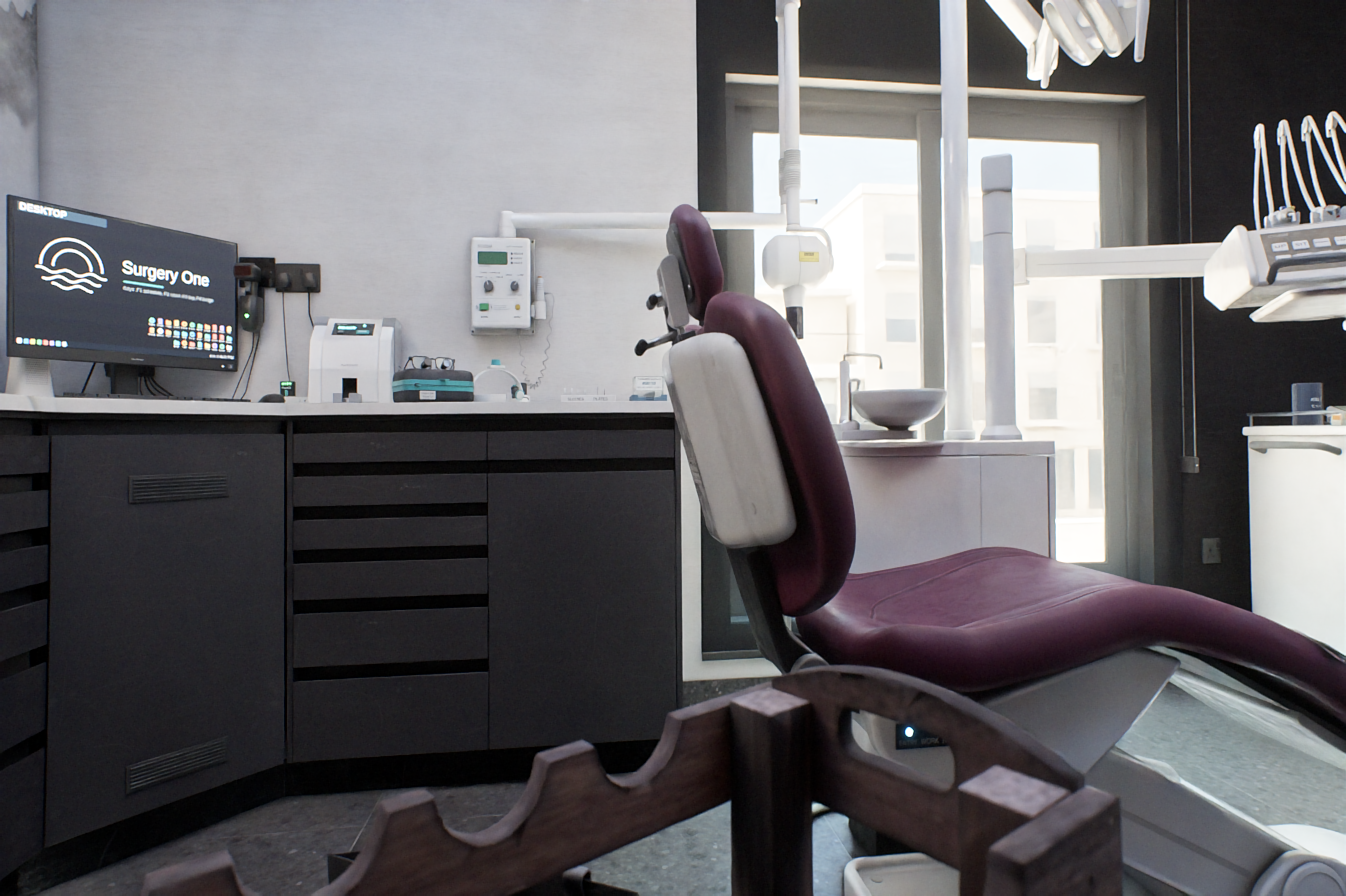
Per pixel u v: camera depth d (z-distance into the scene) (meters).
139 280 2.308
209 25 2.588
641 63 2.781
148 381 2.546
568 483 2.202
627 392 2.757
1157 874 1.270
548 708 2.185
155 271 2.346
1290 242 1.504
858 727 1.780
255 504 2.036
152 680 1.844
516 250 2.622
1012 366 1.828
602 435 2.217
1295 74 3.139
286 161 2.614
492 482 2.173
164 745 1.863
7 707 1.580
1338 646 2.651
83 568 1.741
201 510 1.932
